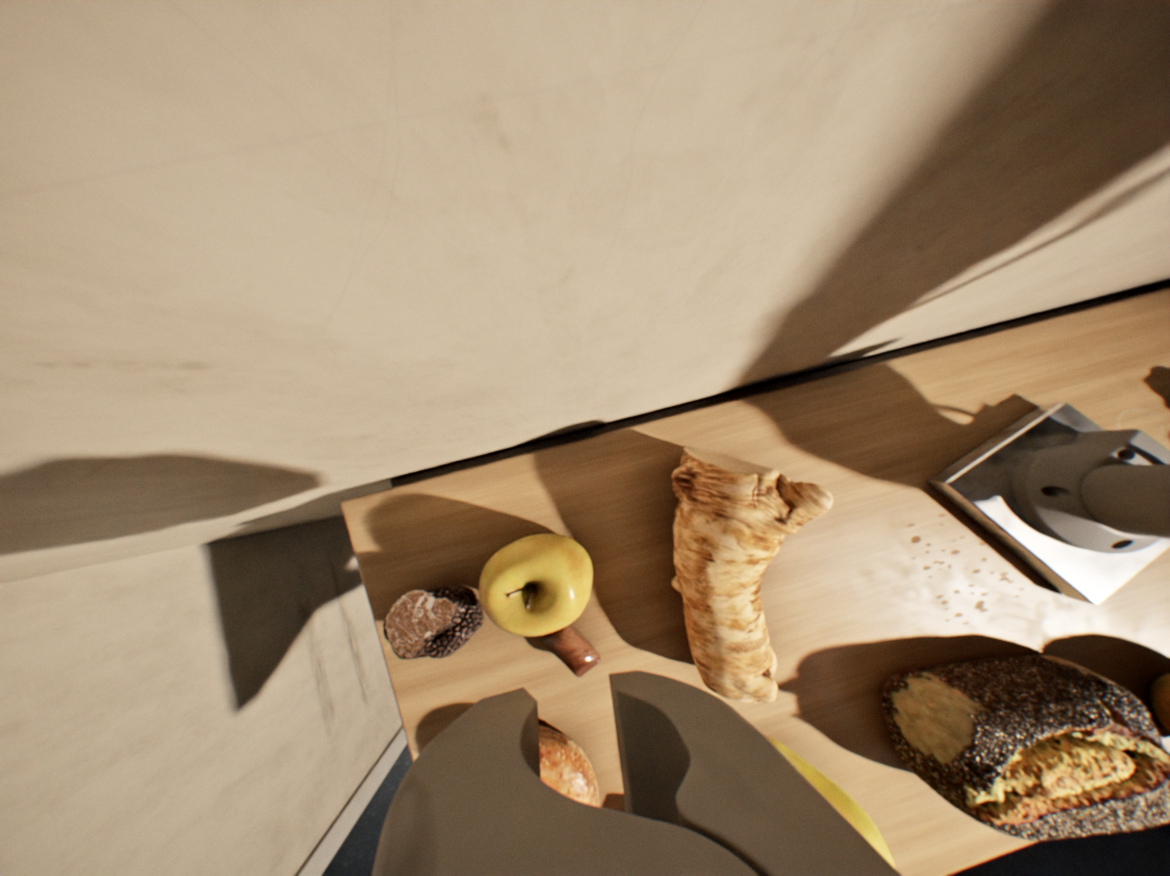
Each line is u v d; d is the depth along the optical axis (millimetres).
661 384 188
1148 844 804
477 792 59
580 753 216
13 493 95
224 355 57
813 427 284
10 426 62
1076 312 313
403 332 65
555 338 87
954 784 192
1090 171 73
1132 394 293
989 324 324
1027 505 247
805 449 280
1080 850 801
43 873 273
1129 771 190
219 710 416
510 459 276
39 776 289
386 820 56
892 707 226
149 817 333
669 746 77
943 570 258
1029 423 271
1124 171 77
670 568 257
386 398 98
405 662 241
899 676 235
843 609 252
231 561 499
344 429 117
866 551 261
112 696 343
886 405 289
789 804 52
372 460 187
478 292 58
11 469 80
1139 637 249
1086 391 294
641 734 88
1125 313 312
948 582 256
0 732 281
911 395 291
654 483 272
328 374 74
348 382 81
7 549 168
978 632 249
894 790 226
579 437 307
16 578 302
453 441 195
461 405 125
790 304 109
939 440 282
